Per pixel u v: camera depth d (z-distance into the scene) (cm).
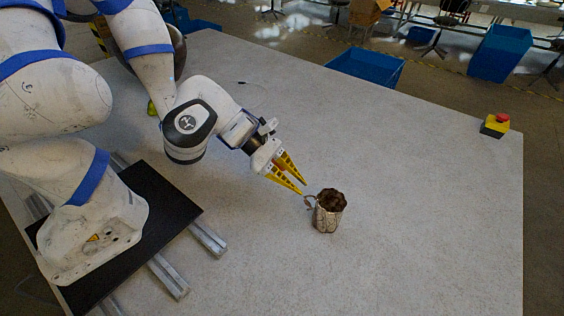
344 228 60.7
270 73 121.4
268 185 69.9
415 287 51.3
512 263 55.6
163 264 50.2
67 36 215.0
